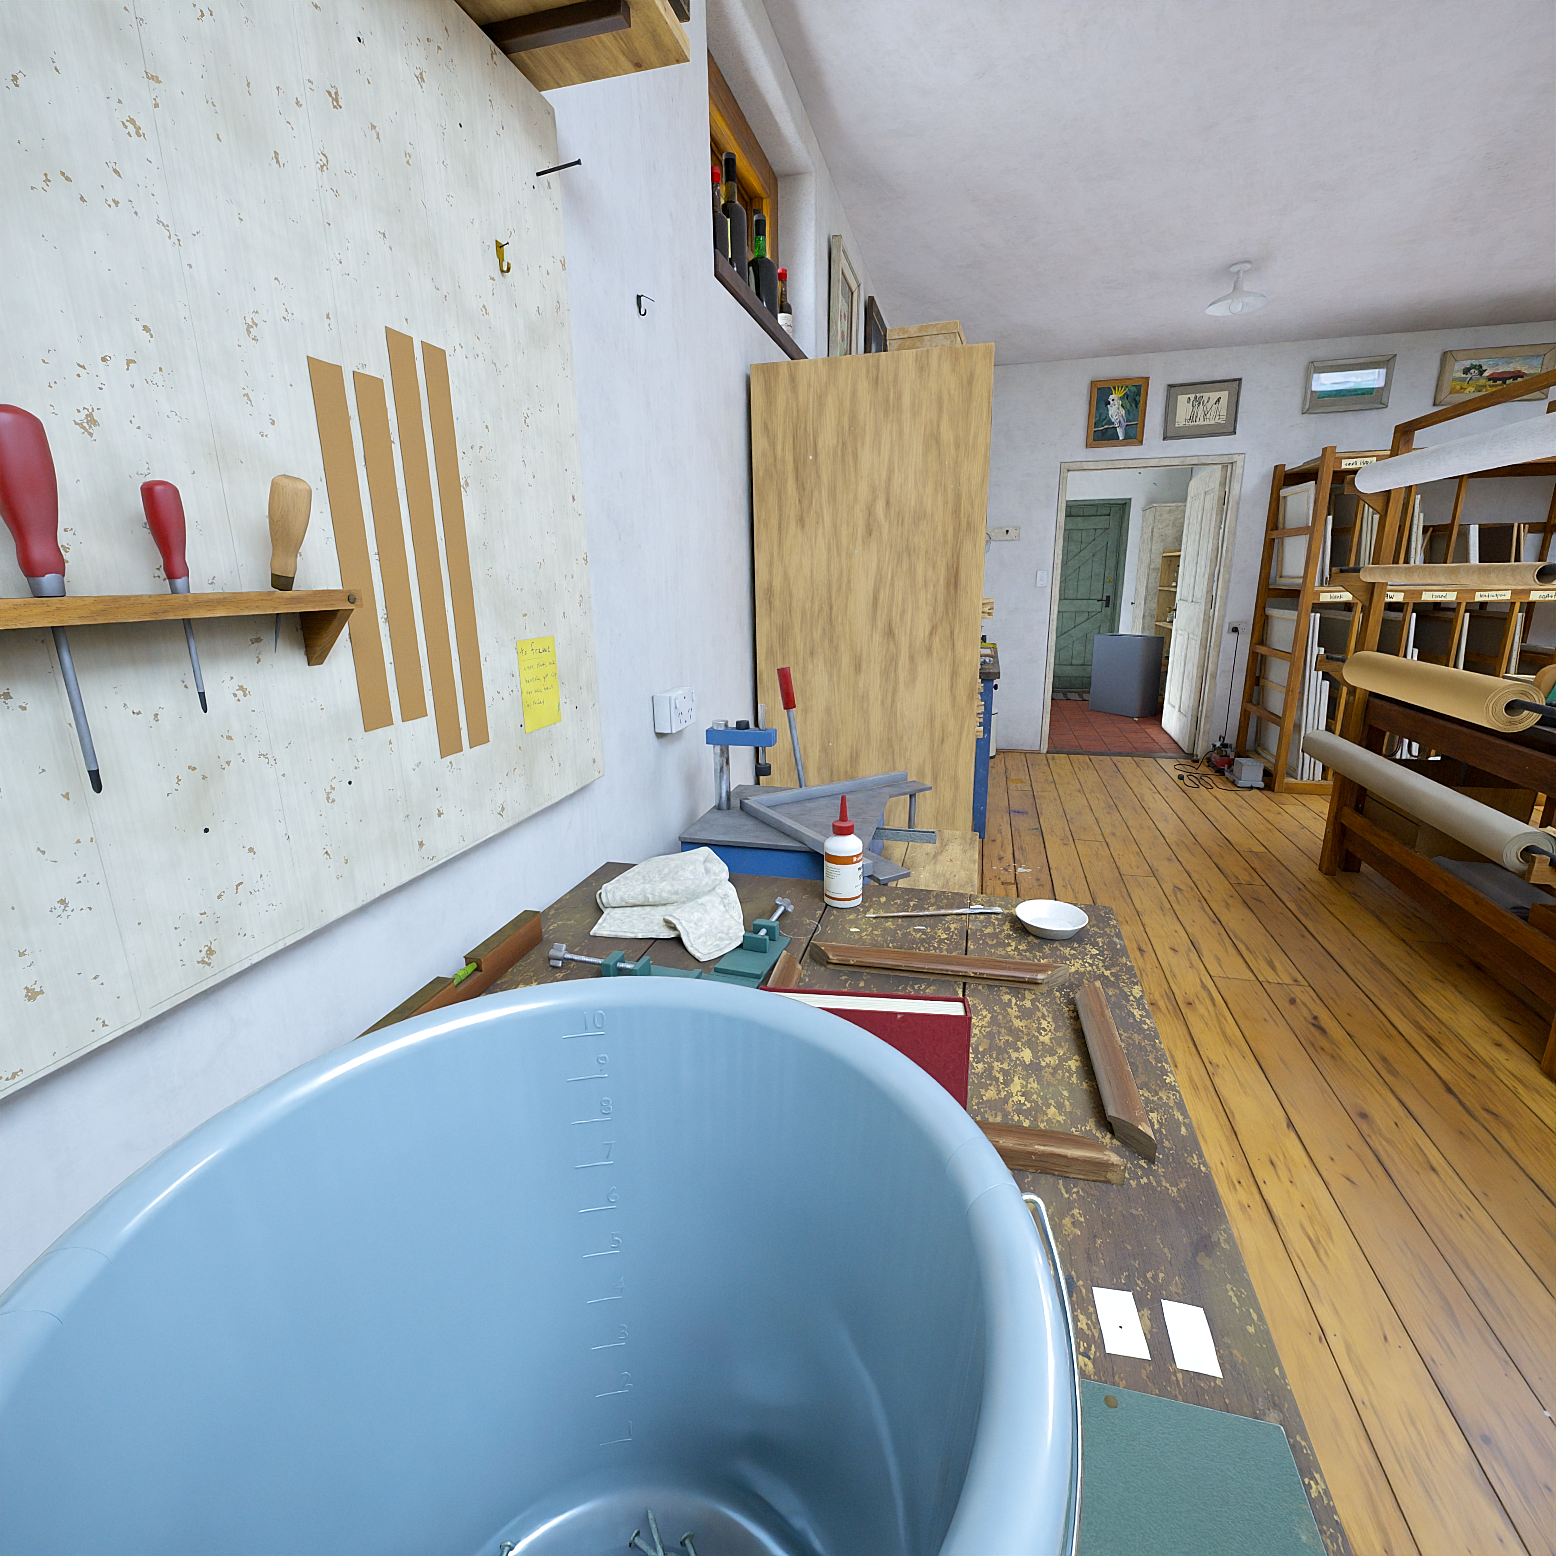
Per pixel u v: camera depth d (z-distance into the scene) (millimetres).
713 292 1655
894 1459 282
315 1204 287
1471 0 1913
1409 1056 2153
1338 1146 1822
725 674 1869
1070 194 2878
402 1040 313
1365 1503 1126
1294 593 5068
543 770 1036
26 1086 509
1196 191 2871
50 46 464
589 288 1160
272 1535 266
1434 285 3875
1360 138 2531
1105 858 3669
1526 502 4686
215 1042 637
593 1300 366
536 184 954
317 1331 288
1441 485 4776
